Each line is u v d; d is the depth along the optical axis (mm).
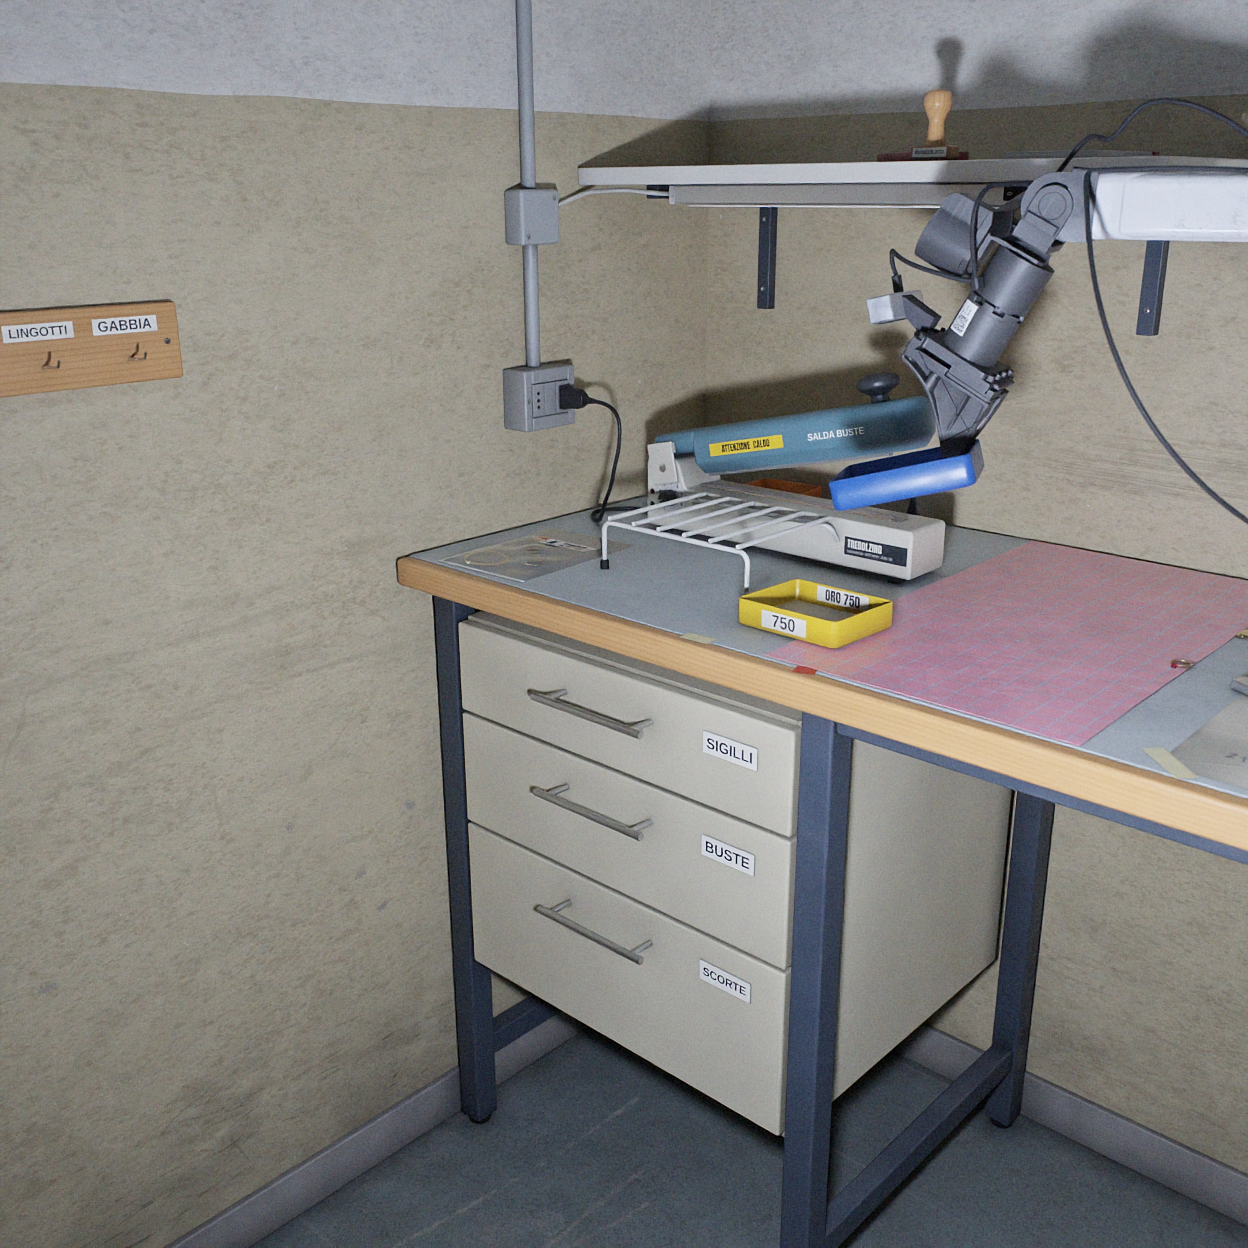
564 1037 2139
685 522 1560
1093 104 1558
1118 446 1636
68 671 1382
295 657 1595
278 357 1489
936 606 1455
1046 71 1587
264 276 1454
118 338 1329
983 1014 1988
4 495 1293
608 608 1457
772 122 1871
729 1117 1968
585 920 1647
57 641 1366
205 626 1493
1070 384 1659
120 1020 1520
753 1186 1832
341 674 1653
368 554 1644
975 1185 1832
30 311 1261
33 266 1267
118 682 1427
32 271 1268
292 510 1547
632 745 1509
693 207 1959
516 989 2041
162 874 1520
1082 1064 1888
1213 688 1216
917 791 1569
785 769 1355
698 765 1442
